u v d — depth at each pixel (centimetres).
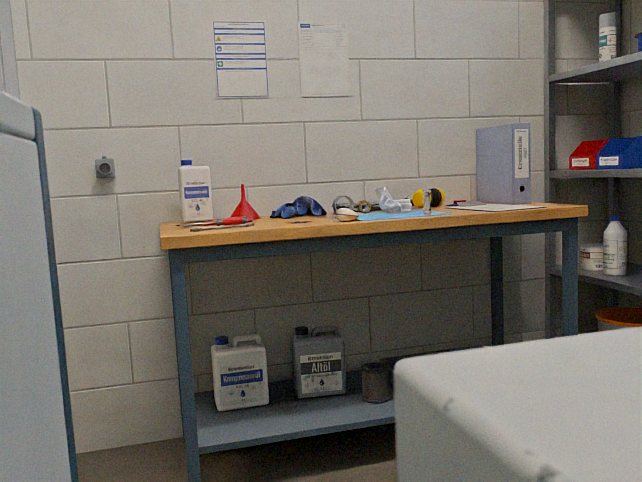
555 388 28.1
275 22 241.1
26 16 218.2
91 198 230.0
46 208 51.9
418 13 256.1
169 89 233.3
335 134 252.1
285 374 257.1
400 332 269.0
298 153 248.9
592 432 23.4
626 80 276.7
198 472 194.6
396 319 267.8
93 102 226.7
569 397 26.9
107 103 228.2
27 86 220.4
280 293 252.9
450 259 271.6
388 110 257.0
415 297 269.1
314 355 231.3
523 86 272.3
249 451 232.5
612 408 25.5
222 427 211.0
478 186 266.2
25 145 45.4
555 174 269.8
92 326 235.0
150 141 233.4
